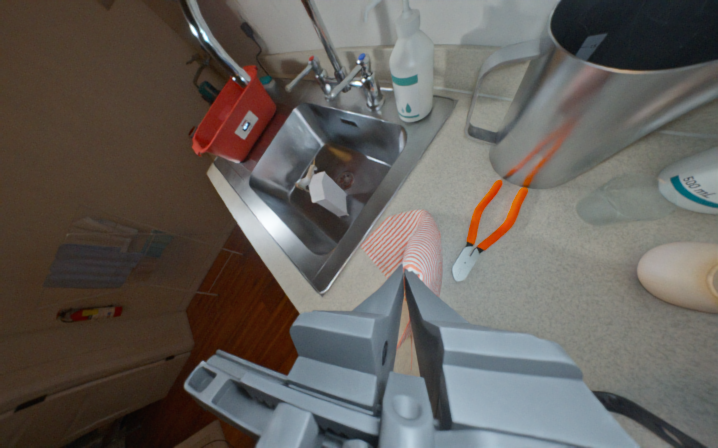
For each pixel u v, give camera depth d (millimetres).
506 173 234
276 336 1408
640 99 91
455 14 229
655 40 122
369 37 347
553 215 212
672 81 80
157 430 1851
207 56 1021
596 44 142
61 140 877
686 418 128
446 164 295
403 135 375
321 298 337
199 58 998
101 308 1399
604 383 151
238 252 1942
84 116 900
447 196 281
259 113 566
